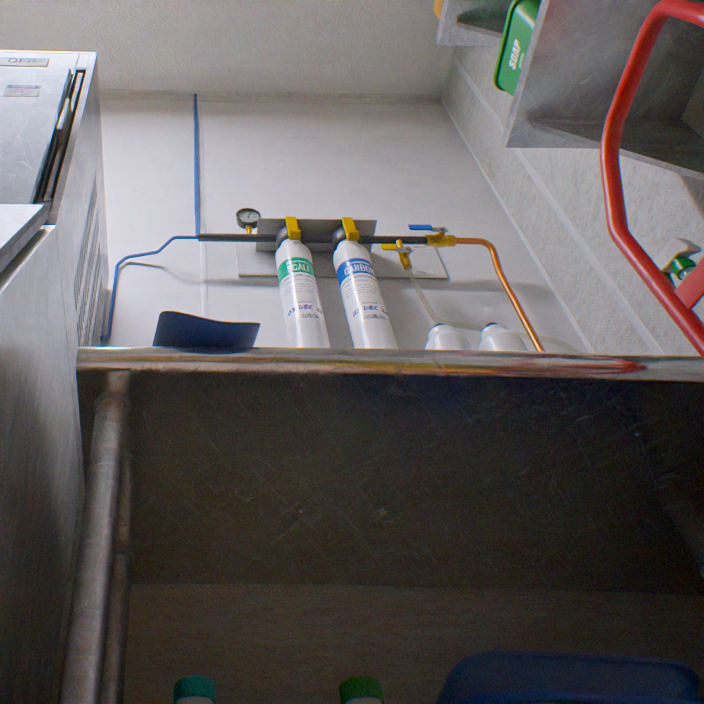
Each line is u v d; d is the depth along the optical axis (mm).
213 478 1112
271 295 1830
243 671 1161
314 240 1887
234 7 2479
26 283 860
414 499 1145
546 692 792
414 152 2394
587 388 1018
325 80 2631
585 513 1166
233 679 1152
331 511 1159
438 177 2280
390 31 2537
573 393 1023
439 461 1098
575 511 1163
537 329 1768
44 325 979
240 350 1009
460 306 1821
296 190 2201
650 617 1254
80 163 1293
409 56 2588
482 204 2171
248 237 1881
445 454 1090
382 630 1215
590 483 1127
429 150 2407
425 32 2542
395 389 1016
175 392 1012
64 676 746
